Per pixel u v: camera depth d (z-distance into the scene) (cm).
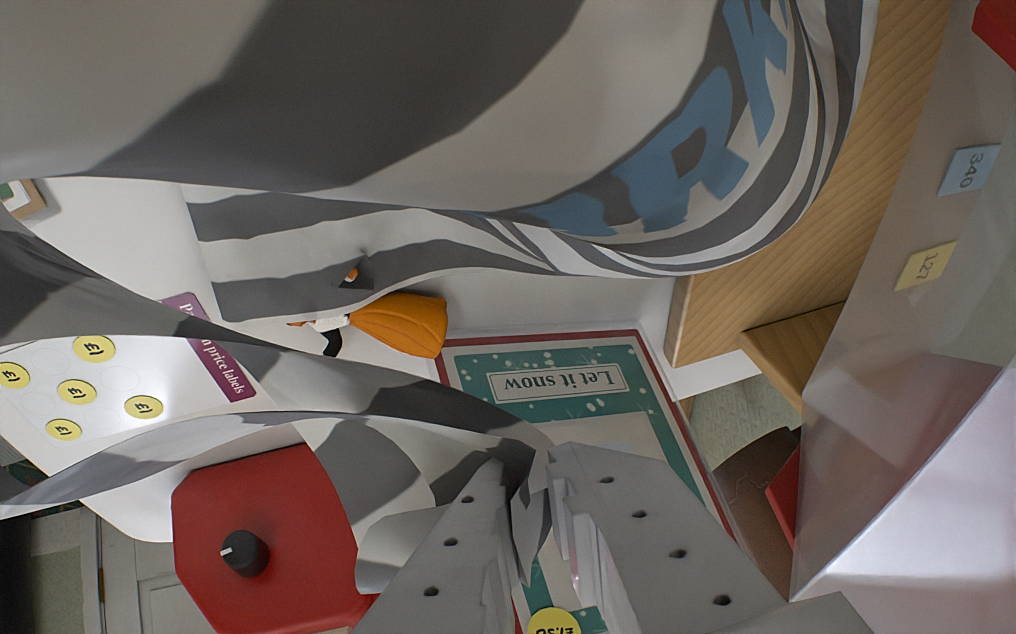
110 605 153.7
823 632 5.4
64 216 21.7
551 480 10.3
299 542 33.6
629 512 9.1
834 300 38.3
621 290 34.5
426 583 8.4
